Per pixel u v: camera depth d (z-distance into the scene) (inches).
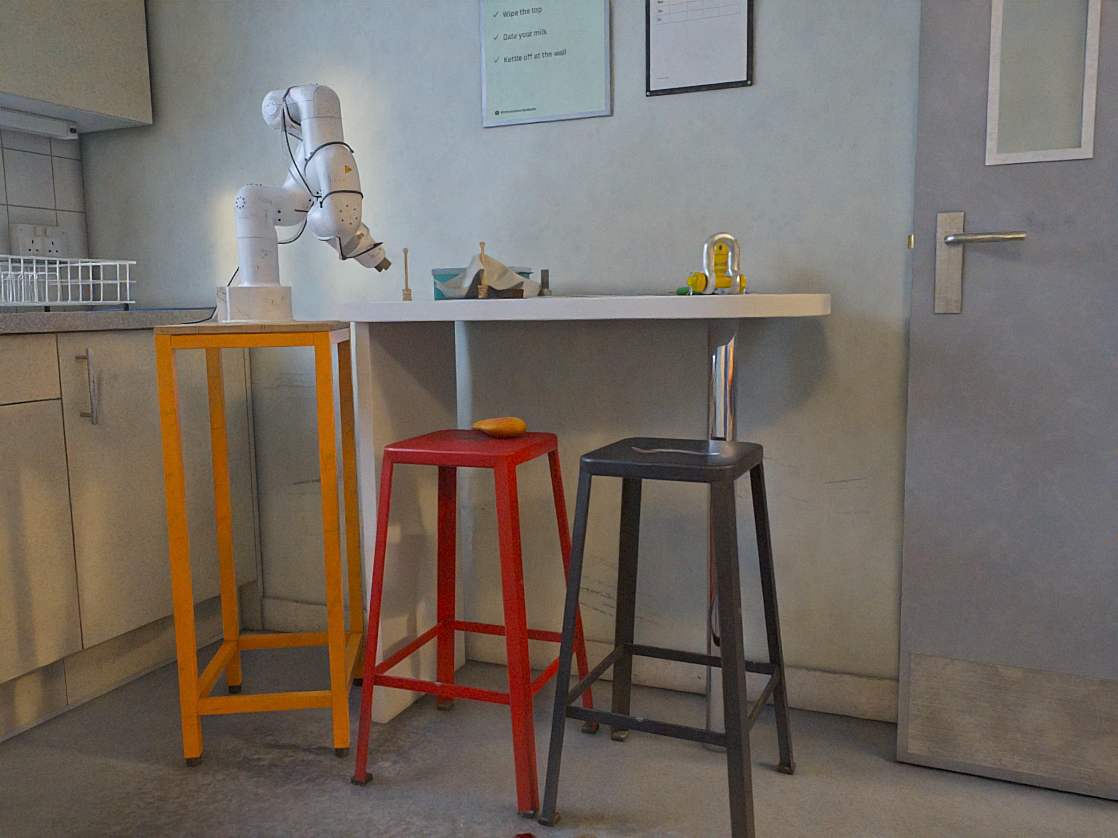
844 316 76.88
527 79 84.73
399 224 92.11
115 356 84.86
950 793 67.73
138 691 88.35
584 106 82.97
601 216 83.93
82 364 81.66
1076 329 63.37
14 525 76.19
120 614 86.38
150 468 89.06
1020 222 63.99
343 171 69.51
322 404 70.90
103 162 106.08
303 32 93.66
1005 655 67.81
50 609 79.55
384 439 78.86
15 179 99.86
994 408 66.11
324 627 101.33
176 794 69.44
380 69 90.79
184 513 71.30
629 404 85.11
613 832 63.48
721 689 74.08
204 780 71.43
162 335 69.01
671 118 80.39
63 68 90.92
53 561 79.66
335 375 97.32
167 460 70.18
